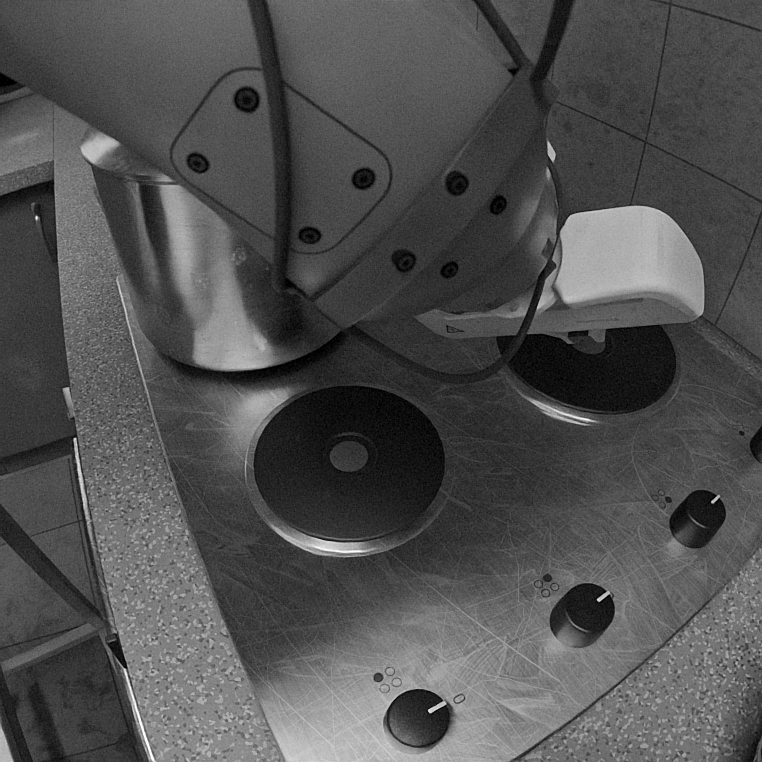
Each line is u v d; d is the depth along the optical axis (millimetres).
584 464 384
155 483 398
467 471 390
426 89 138
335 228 153
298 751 237
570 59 583
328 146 136
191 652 291
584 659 265
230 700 266
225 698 267
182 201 372
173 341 464
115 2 114
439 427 421
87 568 1190
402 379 471
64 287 616
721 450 374
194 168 141
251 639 294
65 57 123
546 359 468
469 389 457
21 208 1008
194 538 354
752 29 370
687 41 437
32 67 128
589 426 413
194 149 137
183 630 303
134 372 499
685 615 274
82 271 642
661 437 394
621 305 291
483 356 488
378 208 150
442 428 420
